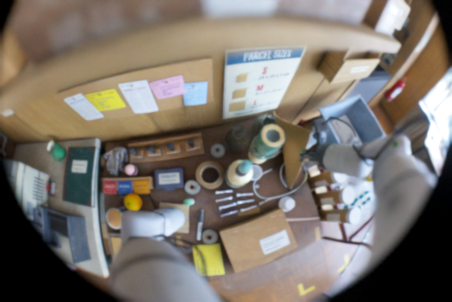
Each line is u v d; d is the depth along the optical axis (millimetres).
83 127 492
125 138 645
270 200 508
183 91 454
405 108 1294
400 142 112
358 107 720
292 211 470
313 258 688
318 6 102
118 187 472
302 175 568
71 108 388
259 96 598
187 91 460
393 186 52
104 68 80
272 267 696
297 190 527
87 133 535
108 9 68
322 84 673
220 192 522
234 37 90
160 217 261
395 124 1566
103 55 73
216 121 705
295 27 92
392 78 1085
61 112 382
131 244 94
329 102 925
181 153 619
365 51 516
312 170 984
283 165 598
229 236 381
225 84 495
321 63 522
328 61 482
